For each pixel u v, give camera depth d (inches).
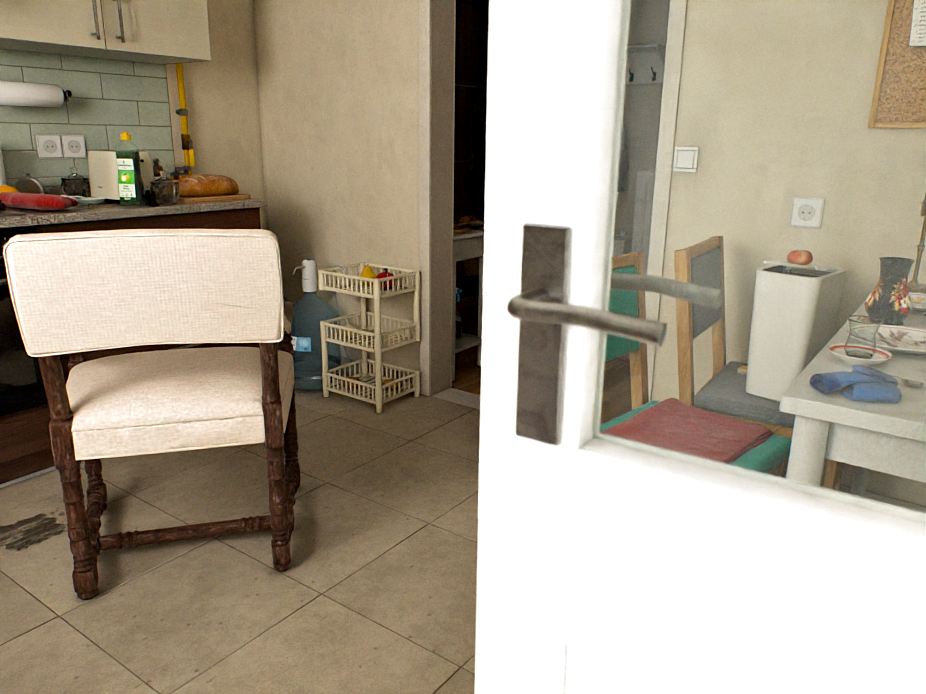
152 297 64.33
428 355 129.44
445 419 121.01
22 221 88.33
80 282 62.04
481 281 144.93
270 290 67.02
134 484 96.92
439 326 130.40
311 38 130.29
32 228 89.77
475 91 198.34
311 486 97.15
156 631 68.39
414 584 76.22
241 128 139.65
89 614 70.65
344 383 130.24
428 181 121.08
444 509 91.69
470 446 110.59
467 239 137.03
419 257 126.49
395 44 119.68
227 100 136.10
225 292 65.93
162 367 77.33
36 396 93.66
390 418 121.07
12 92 101.80
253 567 78.75
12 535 84.14
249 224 117.46
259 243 64.70
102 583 75.53
